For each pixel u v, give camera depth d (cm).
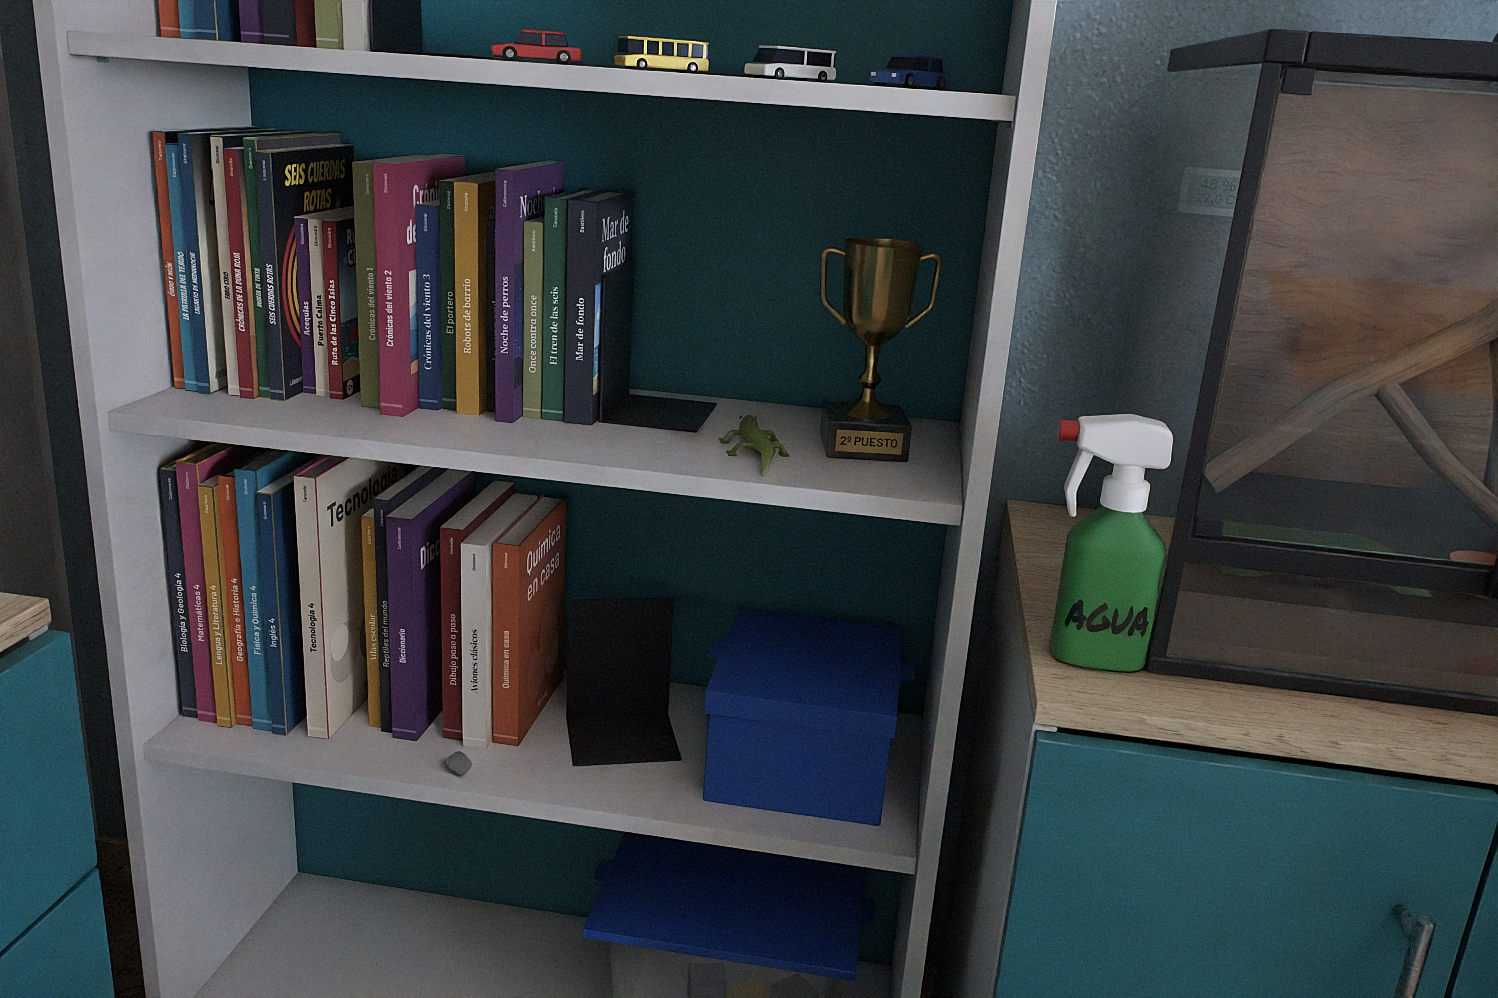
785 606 136.1
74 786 84.9
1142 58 115.3
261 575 119.5
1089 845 87.4
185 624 123.1
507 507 128.2
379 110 125.9
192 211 112.2
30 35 131.3
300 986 138.9
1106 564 88.7
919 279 122.8
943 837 144.5
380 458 107.6
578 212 109.9
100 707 157.6
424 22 122.4
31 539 145.4
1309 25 112.4
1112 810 86.2
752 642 124.5
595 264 111.2
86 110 103.4
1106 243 121.0
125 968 150.7
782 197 122.3
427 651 125.2
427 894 155.6
